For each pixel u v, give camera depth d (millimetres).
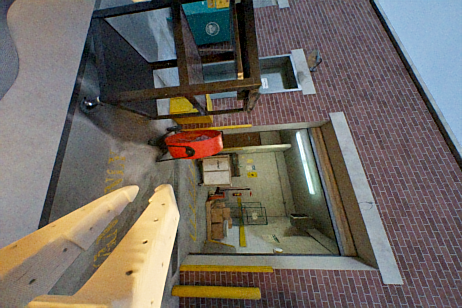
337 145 2191
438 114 2070
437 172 1920
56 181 730
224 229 3581
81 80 908
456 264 1653
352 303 1661
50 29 266
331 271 1761
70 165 799
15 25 222
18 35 224
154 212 63
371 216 1863
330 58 2577
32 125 229
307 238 3724
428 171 1934
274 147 5591
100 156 982
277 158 6438
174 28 792
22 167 213
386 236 1790
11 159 204
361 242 1933
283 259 2022
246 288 1647
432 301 1593
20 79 221
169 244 57
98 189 944
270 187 6140
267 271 1830
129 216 1180
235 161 6003
